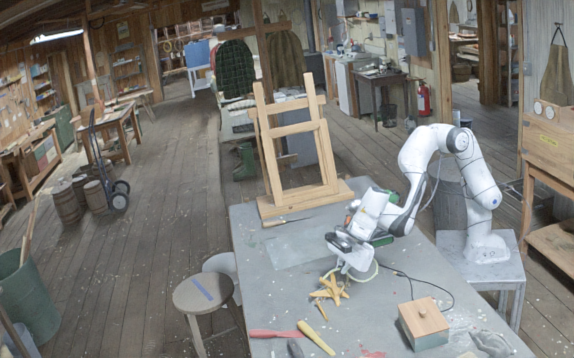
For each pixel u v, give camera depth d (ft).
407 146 5.313
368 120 21.448
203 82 34.738
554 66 9.995
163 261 11.435
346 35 25.330
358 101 21.252
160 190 16.145
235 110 20.549
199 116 26.612
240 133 16.858
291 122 15.897
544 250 9.110
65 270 11.252
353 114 21.873
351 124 21.092
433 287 5.082
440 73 16.223
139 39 31.044
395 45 19.683
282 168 16.467
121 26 29.976
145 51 31.656
